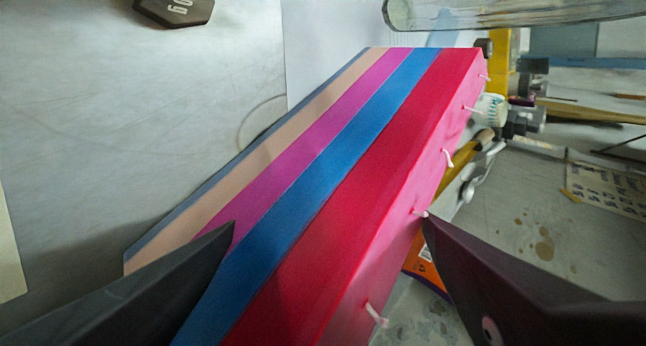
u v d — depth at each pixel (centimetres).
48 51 8.0
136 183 10.0
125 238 9.8
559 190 51.4
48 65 8.0
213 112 12.0
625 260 34.8
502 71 50.6
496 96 40.7
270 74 14.1
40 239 8.2
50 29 8.0
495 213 44.6
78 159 8.7
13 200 7.7
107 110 9.2
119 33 9.3
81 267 9.0
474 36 44.0
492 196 49.5
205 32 11.4
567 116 89.3
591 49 255.8
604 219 42.9
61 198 8.5
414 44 27.0
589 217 43.4
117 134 9.4
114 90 9.3
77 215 8.8
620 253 36.0
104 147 9.2
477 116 42.8
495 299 5.5
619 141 76.3
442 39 31.2
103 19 8.9
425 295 30.2
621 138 78.7
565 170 59.4
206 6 10.4
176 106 10.8
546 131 85.4
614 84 151.4
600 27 249.2
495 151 49.8
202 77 11.5
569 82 166.6
